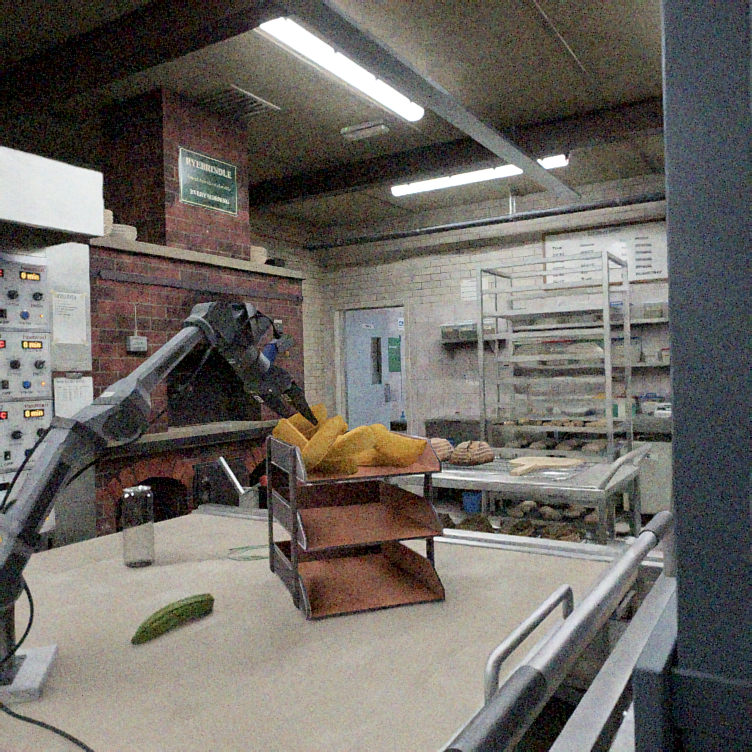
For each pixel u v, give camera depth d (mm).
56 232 3237
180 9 3073
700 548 600
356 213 7291
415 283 7331
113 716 850
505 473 2697
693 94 597
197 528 1887
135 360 3744
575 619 759
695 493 601
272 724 820
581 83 4091
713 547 595
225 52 3578
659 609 1152
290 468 1218
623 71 3940
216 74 3836
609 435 3146
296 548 1214
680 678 596
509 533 2668
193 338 1203
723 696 579
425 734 788
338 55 3519
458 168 5073
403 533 1245
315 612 1176
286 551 1477
